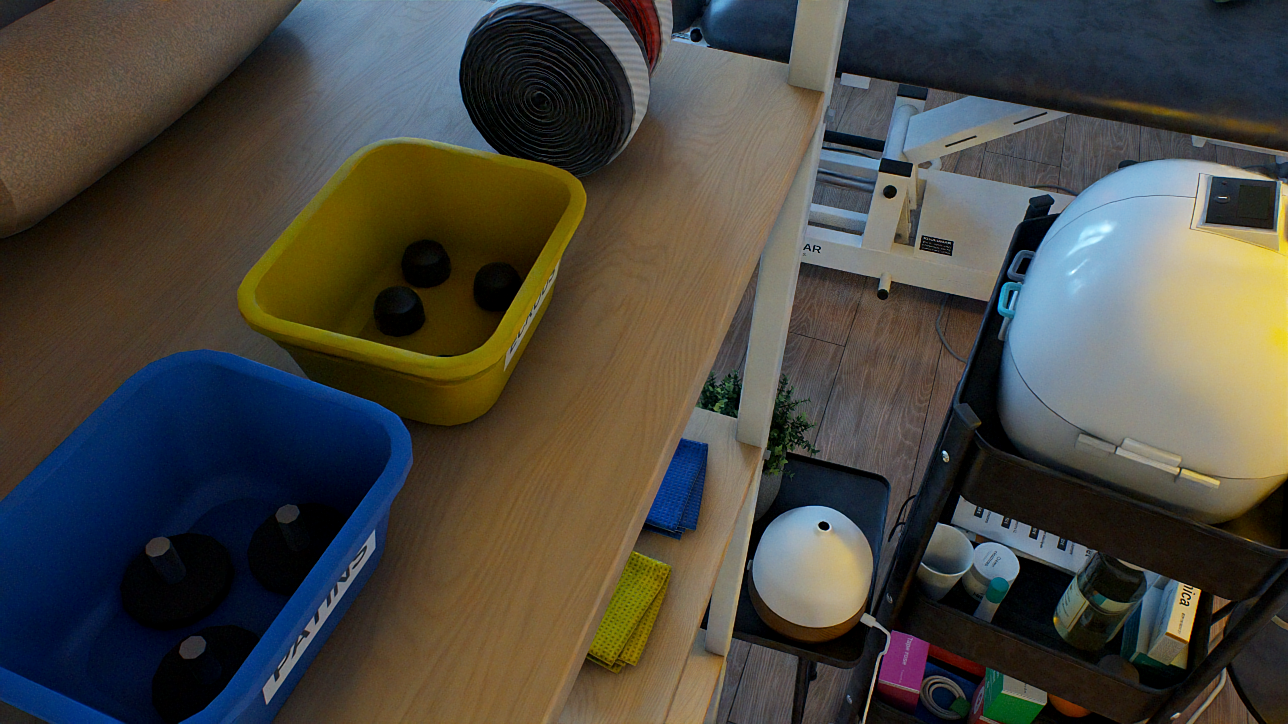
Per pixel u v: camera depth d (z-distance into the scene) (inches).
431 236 18.47
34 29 18.36
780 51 62.94
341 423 13.57
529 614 13.76
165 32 19.72
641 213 19.83
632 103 19.11
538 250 17.96
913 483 74.11
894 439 76.93
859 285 88.87
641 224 19.60
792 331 84.67
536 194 17.36
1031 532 51.35
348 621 13.61
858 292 88.24
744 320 85.41
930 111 79.68
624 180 20.55
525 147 20.23
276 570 13.56
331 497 14.56
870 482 50.43
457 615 13.72
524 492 15.16
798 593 41.85
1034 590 49.72
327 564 11.72
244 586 13.80
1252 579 36.25
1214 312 33.59
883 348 83.60
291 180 20.23
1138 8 64.62
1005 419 40.90
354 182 17.04
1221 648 39.39
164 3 19.96
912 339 84.42
